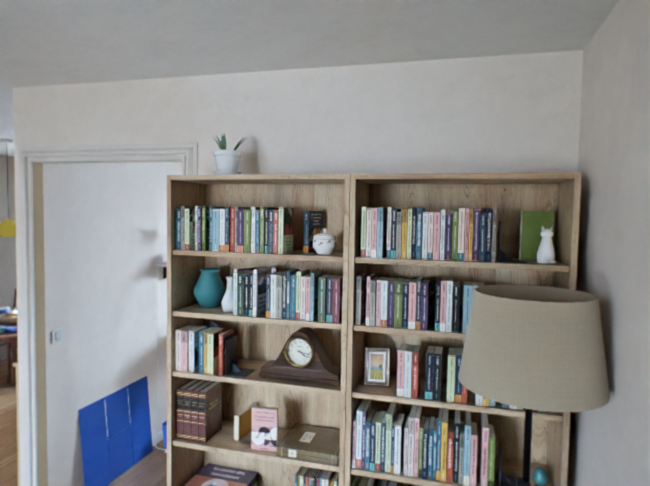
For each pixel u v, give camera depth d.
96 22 1.714
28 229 2.670
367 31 1.756
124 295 3.487
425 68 2.073
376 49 1.944
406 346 1.941
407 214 1.846
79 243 3.061
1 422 4.248
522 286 1.635
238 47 1.948
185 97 2.382
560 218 1.879
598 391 1.314
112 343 3.382
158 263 3.844
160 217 3.873
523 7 1.534
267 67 2.207
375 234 1.881
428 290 1.852
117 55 2.073
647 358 1.162
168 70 2.280
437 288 1.835
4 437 3.969
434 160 2.082
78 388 3.091
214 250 2.065
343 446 1.931
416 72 2.083
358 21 1.666
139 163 3.602
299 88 2.226
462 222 1.793
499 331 1.359
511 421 2.030
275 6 1.557
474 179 1.786
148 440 3.739
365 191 2.062
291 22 1.685
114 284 3.382
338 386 1.984
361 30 1.747
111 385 3.385
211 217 2.067
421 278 1.882
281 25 1.713
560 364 1.287
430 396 1.858
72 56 2.097
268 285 2.014
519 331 1.324
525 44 1.860
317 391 1.961
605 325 1.504
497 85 2.000
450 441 1.847
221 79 2.326
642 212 1.225
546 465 2.000
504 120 1.999
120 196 3.413
